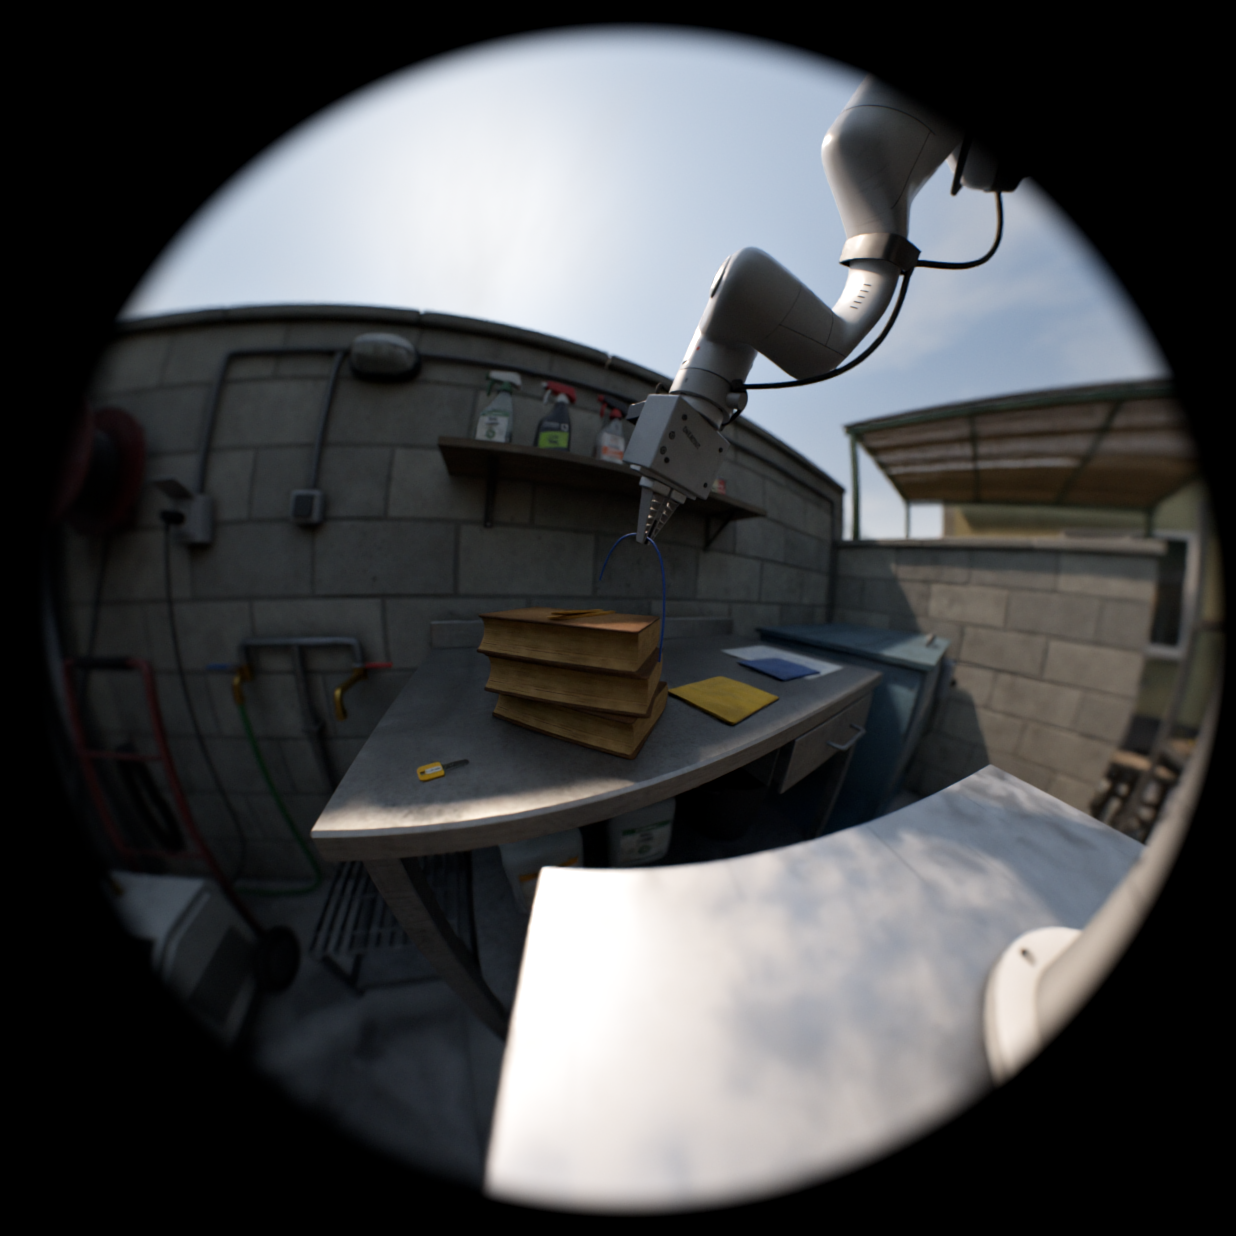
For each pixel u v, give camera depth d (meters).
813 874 0.109
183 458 0.228
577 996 0.058
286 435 0.377
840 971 0.057
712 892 0.108
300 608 0.470
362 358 0.384
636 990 0.062
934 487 1.885
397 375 0.465
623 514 0.862
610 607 0.889
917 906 0.072
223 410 0.263
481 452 0.503
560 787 0.225
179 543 0.247
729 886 0.110
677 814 0.853
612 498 0.836
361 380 0.442
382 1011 0.239
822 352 0.162
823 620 1.589
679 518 0.960
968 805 0.122
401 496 0.564
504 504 0.695
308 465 0.425
